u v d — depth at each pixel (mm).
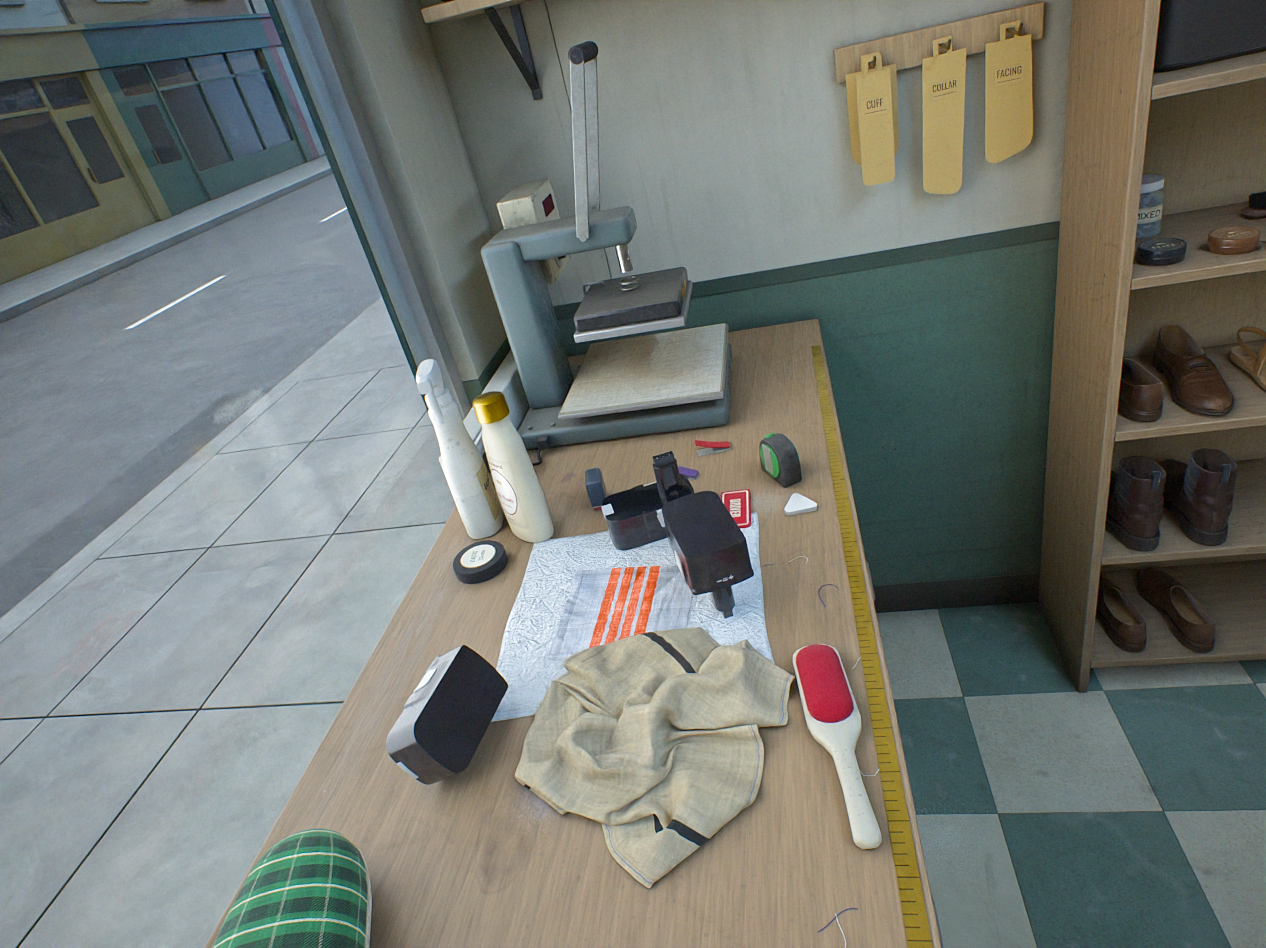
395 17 1371
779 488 1157
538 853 725
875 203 1568
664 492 1105
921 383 1757
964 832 1554
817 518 1074
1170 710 1684
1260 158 1425
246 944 618
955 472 1865
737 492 1165
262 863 685
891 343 1717
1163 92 1138
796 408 1358
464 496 1175
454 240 1503
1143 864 1431
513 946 656
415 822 785
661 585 1020
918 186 1540
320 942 615
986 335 1679
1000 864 1486
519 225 1423
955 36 1385
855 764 715
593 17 1460
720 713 793
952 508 1919
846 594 933
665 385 1378
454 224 1512
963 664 1911
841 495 1106
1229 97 1382
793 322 1695
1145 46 1112
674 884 671
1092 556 1574
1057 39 1382
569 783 776
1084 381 1497
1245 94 1377
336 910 642
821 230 1609
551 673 925
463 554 1151
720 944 621
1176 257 1288
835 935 608
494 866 724
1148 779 1565
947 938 1396
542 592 1064
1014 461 1829
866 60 1384
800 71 1462
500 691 869
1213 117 1401
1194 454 1544
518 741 847
